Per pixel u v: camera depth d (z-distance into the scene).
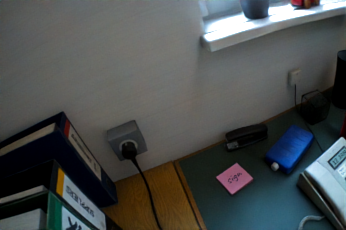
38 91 0.493
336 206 0.378
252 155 0.650
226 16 0.603
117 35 0.479
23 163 0.478
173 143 0.699
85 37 0.460
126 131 0.578
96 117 0.579
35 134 0.497
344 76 0.577
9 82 0.455
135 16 0.465
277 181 0.554
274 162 0.577
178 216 0.566
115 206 0.641
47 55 0.454
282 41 0.596
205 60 0.571
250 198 0.544
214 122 0.696
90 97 0.543
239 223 0.499
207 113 0.669
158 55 0.532
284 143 0.602
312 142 0.595
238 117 0.712
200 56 0.561
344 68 0.563
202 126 0.691
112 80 0.536
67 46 0.459
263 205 0.515
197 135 0.707
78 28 0.444
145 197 0.643
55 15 0.412
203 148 0.734
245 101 0.683
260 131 0.657
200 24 0.513
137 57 0.521
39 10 0.393
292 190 0.516
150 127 0.642
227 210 0.539
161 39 0.511
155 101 0.600
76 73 0.500
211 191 0.599
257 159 0.633
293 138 0.605
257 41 0.576
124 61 0.518
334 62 0.706
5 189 0.393
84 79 0.514
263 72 0.640
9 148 0.486
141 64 0.533
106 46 0.486
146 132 0.648
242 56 0.591
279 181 0.552
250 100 0.687
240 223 0.498
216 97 0.645
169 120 0.646
